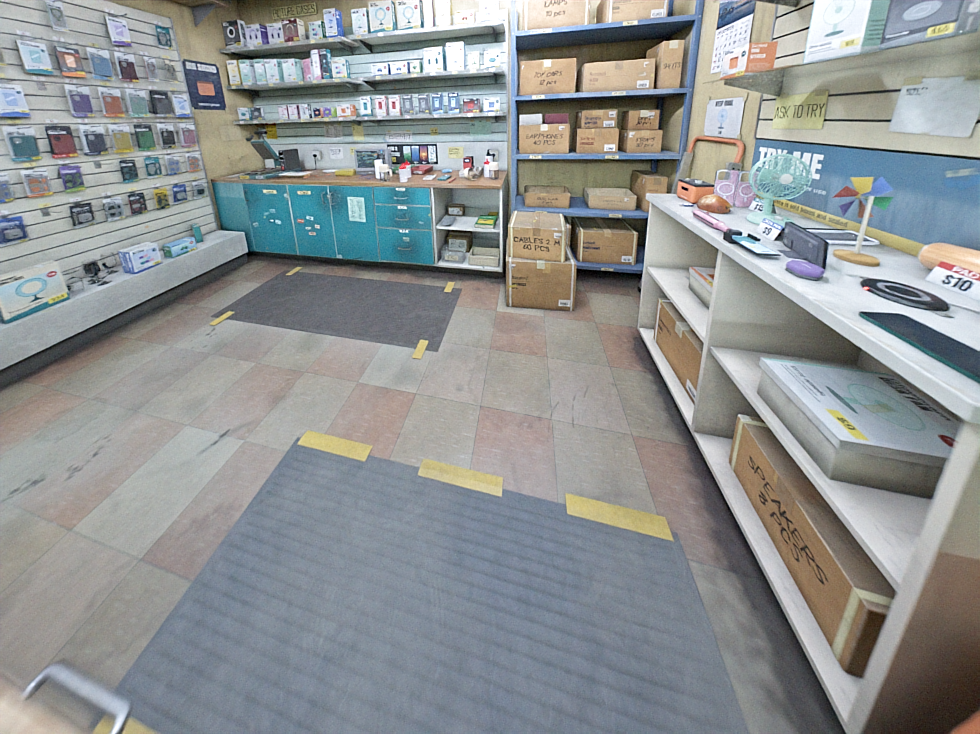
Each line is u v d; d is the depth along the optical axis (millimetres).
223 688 607
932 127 681
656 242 1374
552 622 675
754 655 628
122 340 1624
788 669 612
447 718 570
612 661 624
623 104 2174
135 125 1973
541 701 584
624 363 1376
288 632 672
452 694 594
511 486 929
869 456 552
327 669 625
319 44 2410
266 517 870
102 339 1637
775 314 855
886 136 770
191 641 664
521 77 1951
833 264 688
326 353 1489
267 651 648
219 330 1681
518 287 1775
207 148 2463
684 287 1228
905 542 492
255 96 2847
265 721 572
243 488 945
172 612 705
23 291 1412
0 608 720
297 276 2247
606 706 577
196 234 2250
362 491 925
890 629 452
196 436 1108
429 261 2178
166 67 2139
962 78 635
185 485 957
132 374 1397
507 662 627
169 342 1598
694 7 1709
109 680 622
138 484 964
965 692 435
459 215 2374
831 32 729
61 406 1245
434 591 724
